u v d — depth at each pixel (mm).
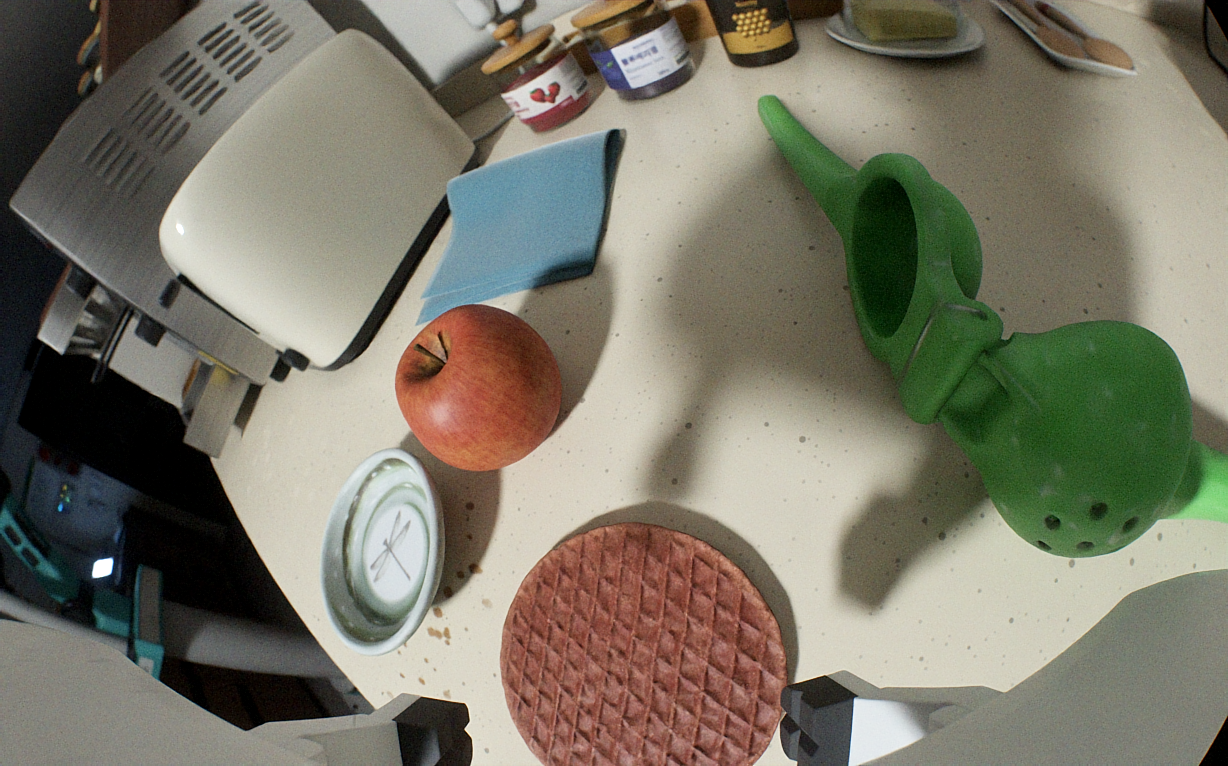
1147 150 58
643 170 227
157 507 1983
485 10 346
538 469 163
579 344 184
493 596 145
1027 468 50
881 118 158
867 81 175
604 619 116
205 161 168
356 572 173
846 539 98
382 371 266
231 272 203
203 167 167
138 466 3265
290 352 271
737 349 145
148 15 239
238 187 188
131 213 211
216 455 370
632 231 204
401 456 172
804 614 94
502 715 118
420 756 52
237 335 328
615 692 102
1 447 809
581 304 196
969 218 73
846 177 109
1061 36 92
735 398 137
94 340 330
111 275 204
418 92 291
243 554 2164
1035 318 88
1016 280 96
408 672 144
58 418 2273
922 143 139
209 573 1916
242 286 213
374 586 164
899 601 82
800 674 86
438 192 321
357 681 153
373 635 142
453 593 154
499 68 266
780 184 171
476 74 486
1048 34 99
